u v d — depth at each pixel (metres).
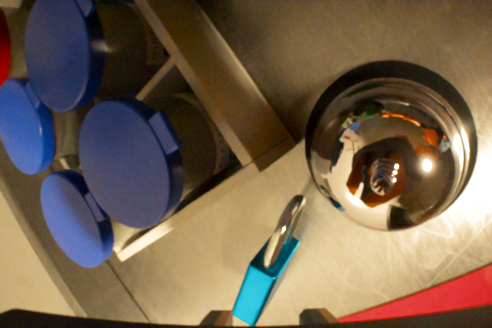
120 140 0.111
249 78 0.168
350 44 0.144
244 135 0.132
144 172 0.109
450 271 0.151
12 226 0.291
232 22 0.167
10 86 0.138
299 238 0.186
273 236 0.149
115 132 0.111
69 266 0.253
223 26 0.170
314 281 0.189
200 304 0.242
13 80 0.136
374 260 0.169
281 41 0.158
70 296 0.241
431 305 0.401
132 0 0.159
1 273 0.261
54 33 0.113
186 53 0.131
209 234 0.215
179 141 0.101
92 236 0.137
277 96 0.168
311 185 0.173
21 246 0.289
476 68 0.123
